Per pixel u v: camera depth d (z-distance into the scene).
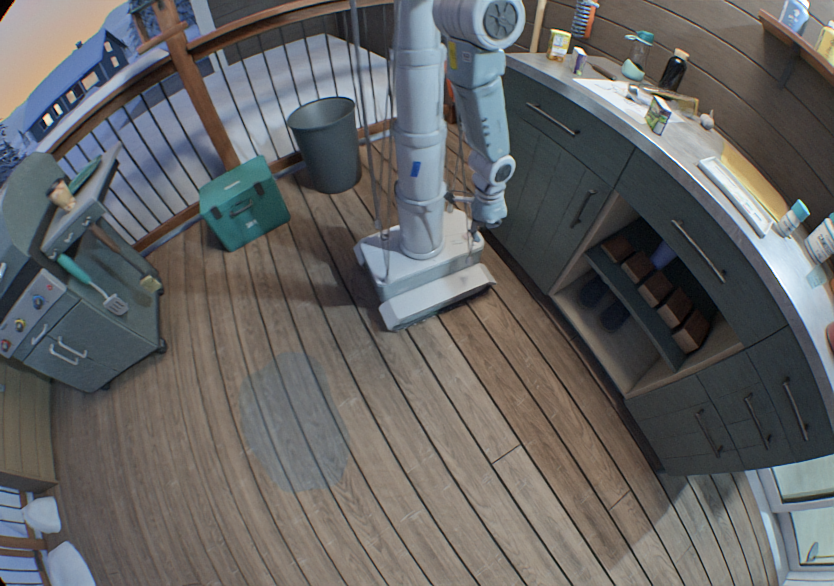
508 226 1.231
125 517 0.723
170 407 1.043
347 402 1.102
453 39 0.295
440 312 1.276
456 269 1.209
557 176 0.843
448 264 1.147
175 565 0.669
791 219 0.329
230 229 1.343
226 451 0.977
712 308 0.827
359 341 1.224
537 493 0.923
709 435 0.572
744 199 0.416
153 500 0.810
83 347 0.730
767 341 0.380
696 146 0.512
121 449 0.899
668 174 0.504
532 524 0.865
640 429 1.007
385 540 0.850
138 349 0.974
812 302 0.288
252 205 1.326
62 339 0.621
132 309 0.947
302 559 0.790
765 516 0.618
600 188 0.716
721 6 0.289
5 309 0.335
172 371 1.129
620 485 0.903
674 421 0.745
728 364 0.506
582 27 0.759
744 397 0.464
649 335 0.796
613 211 0.774
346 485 0.949
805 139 0.295
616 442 0.992
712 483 0.823
